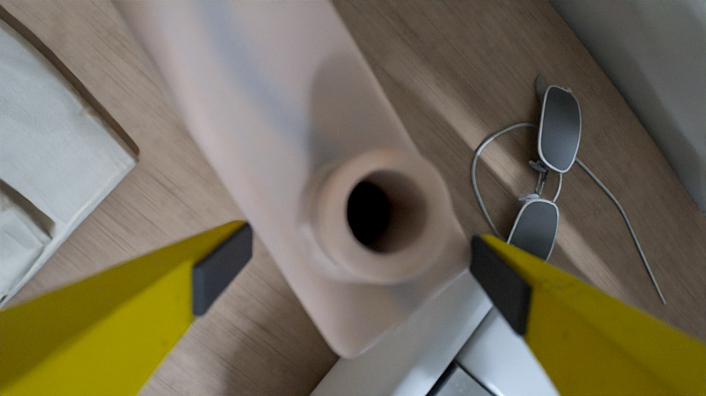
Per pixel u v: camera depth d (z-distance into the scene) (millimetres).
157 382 197
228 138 82
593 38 268
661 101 266
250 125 83
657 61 245
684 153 284
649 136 285
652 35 234
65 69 185
